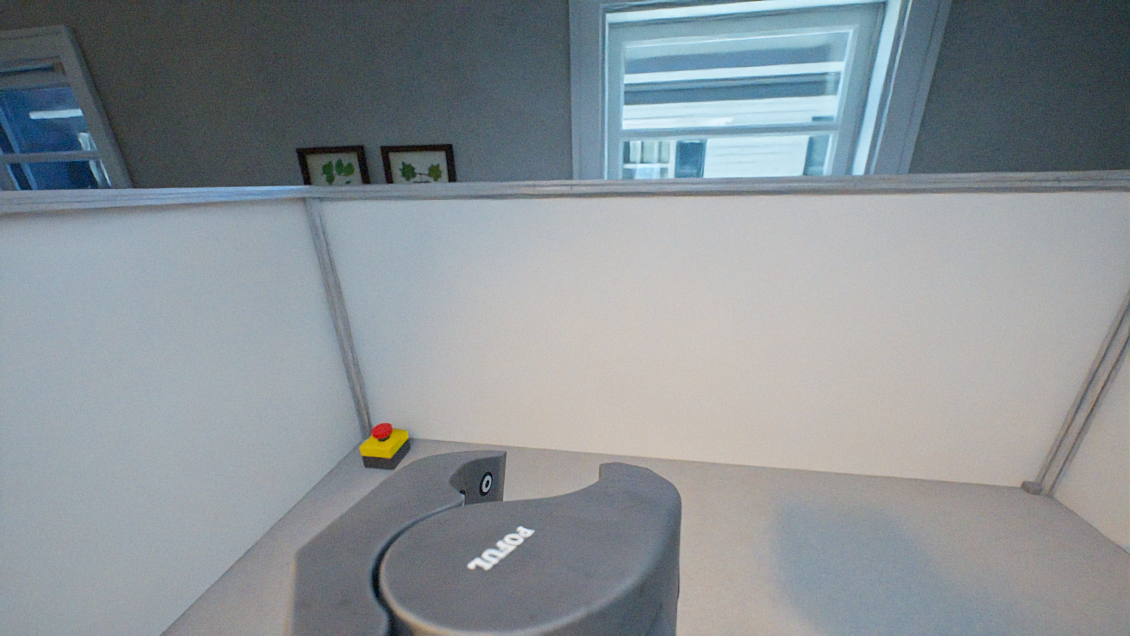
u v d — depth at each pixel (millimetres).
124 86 1454
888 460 730
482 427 843
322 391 759
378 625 50
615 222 653
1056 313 603
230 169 1502
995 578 551
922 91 1063
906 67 1057
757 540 617
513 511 86
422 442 867
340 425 810
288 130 1412
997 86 1053
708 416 754
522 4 1163
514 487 734
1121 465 594
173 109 1455
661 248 657
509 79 1238
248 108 1407
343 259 751
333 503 705
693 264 658
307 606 53
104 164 1565
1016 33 1010
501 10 1177
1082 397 633
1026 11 992
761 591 541
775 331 677
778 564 578
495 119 1286
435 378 816
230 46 1342
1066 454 657
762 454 765
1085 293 588
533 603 56
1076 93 1031
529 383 787
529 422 820
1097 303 590
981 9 1005
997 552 589
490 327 756
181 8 1324
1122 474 593
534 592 59
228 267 573
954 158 1123
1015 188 555
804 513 665
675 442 785
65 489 411
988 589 537
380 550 68
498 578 62
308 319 720
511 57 1216
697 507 682
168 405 502
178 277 509
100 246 433
